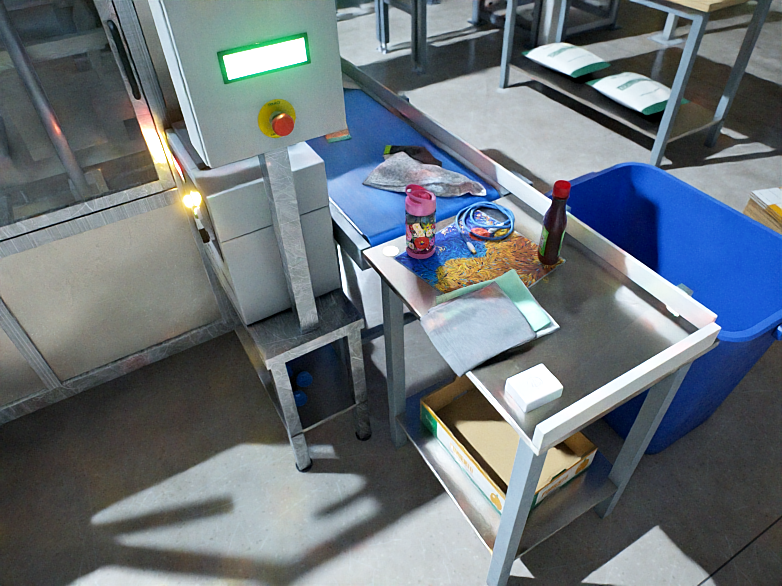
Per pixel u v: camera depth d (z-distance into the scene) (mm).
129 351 1809
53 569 1578
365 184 1549
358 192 1525
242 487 1746
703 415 1749
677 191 1746
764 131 3289
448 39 4573
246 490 1738
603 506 1597
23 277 1487
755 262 1598
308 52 944
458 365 1064
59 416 1964
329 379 1777
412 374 2050
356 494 1717
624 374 981
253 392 2014
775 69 3941
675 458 1767
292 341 1412
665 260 1865
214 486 1751
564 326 1140
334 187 1547
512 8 3468
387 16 4213
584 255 1302
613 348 1093
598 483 1510
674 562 1537
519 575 1528
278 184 1125
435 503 1687
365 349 2147
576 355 1083
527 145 3253
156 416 1952
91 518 1686
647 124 3020
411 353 2124
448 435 1536
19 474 1802
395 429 1743
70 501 1729
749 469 1730
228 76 899
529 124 3442
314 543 1611
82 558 1599
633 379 973
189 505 1708
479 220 1413
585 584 1504
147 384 2057
